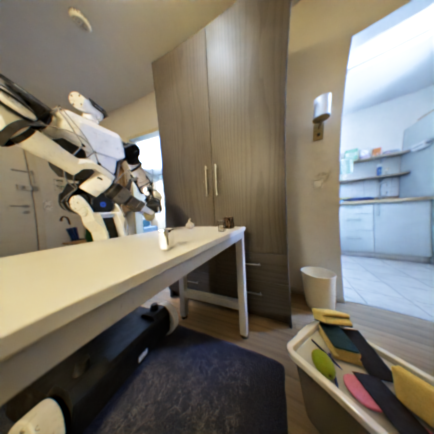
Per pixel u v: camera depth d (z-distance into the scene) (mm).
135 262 366
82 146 774
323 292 1231
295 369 861
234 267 1243
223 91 1202
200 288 1392
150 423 703
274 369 854
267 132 1084
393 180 2794
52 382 732
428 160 2319
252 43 1104
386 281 1800
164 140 1469
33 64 1929
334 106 1352
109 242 673
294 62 1458
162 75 1429
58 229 2768
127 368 793
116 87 2100
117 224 927
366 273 1985
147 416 722
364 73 2187
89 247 589
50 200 2704
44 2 1464
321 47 1383
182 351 967
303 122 1440
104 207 910
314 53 1401
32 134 542
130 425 708
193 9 1415
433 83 2625
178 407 733
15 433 619
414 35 1892
